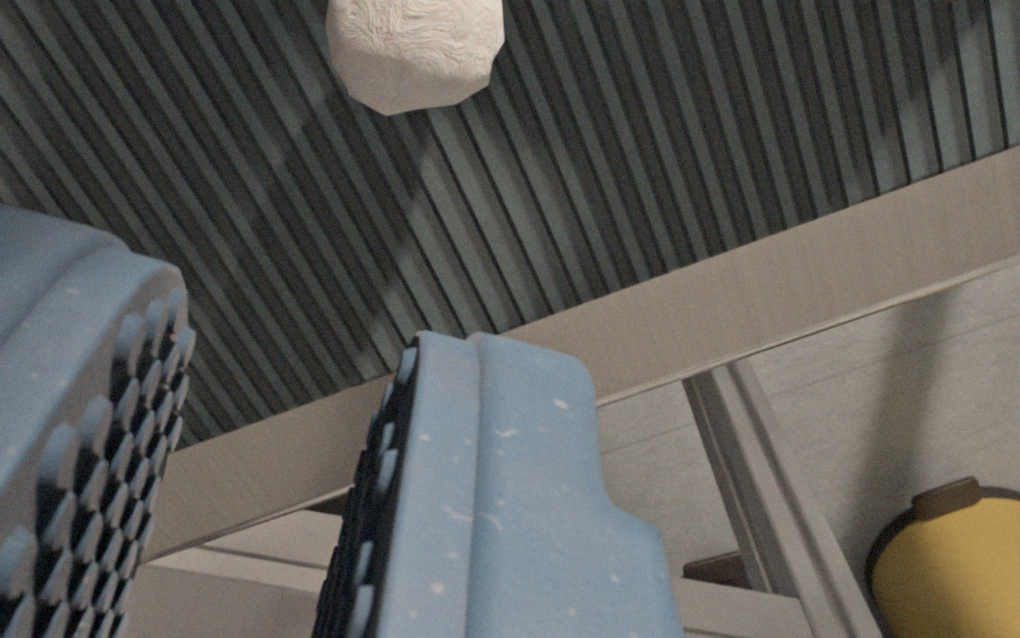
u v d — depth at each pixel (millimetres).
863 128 165
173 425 65
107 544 54
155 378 53
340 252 174
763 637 442
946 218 179
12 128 159
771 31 155
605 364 193
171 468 203
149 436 56
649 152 166
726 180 169
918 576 1276
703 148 166
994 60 159
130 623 392
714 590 462
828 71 159
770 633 446
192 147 162
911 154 168
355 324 182
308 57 155
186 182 165
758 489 549
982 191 176
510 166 166
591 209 171
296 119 160
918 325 1192
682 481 1312
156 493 64
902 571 1307
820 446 1288
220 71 156
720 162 167
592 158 166
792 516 545
